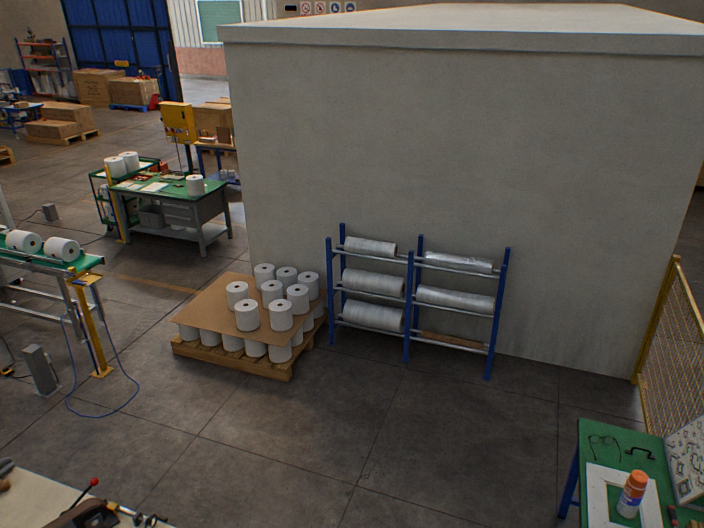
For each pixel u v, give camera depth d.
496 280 4.330
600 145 3.566
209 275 5.957
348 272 4.495
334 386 4.272
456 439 3.761
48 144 11.148
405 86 3.846
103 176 6.562
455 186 4.072
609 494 2.441
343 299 4.889
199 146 8.208
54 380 4.223
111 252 6.496
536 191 3.868
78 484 3.431
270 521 3.185
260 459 3.608
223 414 3.994
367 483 3.428
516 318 4.432
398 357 4.607
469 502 3.297
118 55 15.004
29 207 7.873
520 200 3.942
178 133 8.362
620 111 3.427
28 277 5.933
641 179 3.576
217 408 4.052
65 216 7.549
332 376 4.383
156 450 3.683
